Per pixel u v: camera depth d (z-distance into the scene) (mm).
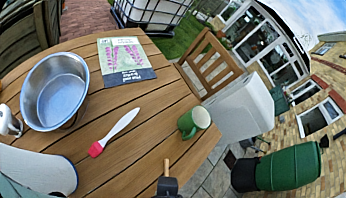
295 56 2260
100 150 246
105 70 356
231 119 802
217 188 1127
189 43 2278
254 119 671
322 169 384
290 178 589
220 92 2013
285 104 2114
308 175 419
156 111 398
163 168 319
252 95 631
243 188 1110
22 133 106
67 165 160
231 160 1429
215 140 473
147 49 514
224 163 1354
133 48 467
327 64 1162
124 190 234
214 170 1232
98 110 297
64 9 984
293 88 2553
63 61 225
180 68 1019
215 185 1137
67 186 114
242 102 696
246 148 1739
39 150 137
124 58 419
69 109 242
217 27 3913
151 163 310
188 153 384
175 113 433
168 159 327
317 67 1698
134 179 263
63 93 245
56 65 215
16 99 108
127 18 1208
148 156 316
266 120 611
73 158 200
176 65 1011
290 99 2171
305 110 1494
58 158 143
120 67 393
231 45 3622
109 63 375
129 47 458
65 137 209
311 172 401
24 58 259
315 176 342
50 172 80
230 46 3463
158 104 414
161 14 1371
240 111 726
